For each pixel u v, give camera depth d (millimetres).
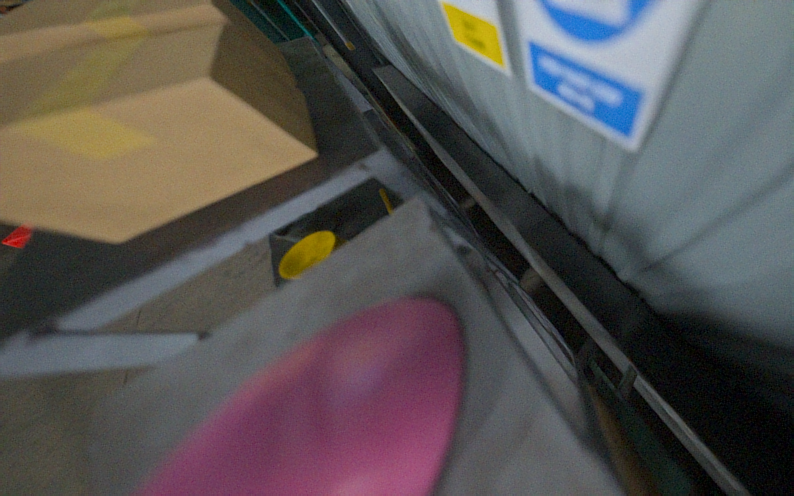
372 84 1709
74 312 268
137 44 366
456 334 269
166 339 338
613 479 216
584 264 744
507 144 662
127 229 315
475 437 227
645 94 200
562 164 442
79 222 286
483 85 491
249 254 1787
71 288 279
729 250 264
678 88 196
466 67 542
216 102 313
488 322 291
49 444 1150
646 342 611
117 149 278
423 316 248
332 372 174
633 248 484
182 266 316
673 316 607
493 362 265
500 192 930
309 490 139
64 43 374
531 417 237
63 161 258
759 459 482
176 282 320
